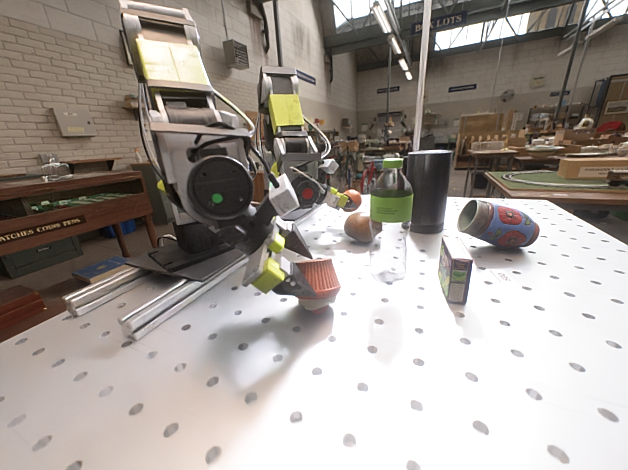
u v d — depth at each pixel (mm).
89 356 308
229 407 238
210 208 214
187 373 276
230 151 266
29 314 1408
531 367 259
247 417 228
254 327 339
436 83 11603
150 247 2871
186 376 273
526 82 10320
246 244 300
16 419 242
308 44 7975
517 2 6650
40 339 343
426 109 12111
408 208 370
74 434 223
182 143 244
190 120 266
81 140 3089
